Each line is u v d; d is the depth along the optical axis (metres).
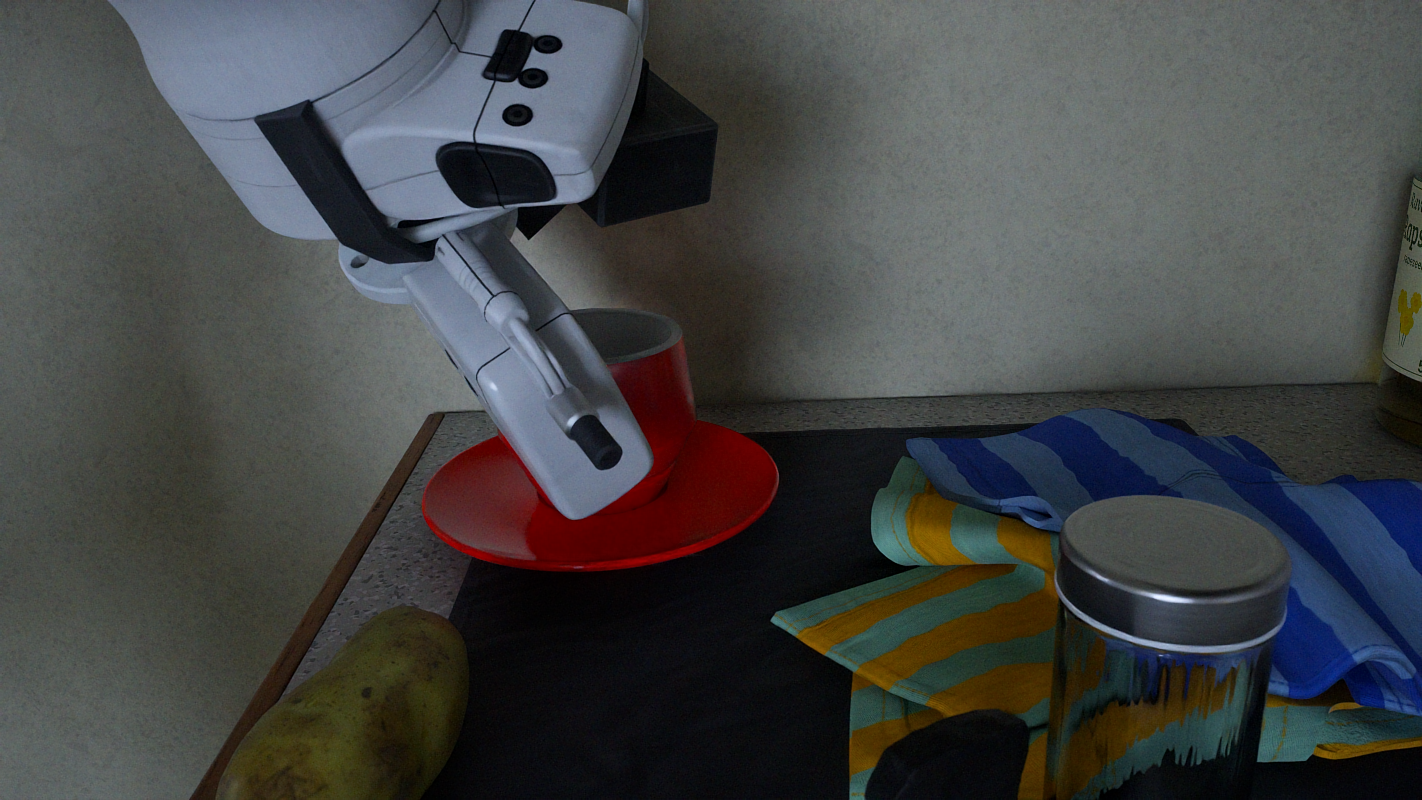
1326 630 0.353
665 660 0.407
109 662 0.707
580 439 0.316
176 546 0.678
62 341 0.633
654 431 0.462
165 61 0.299
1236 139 0.597
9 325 0.629
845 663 0.387
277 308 0.627
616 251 0.616
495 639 0.422
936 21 0.575
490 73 0.318
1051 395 0.638
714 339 0.634
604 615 0.437
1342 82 0.587
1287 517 0.433
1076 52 0.581
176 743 0.728
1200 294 0.627
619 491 0.372
